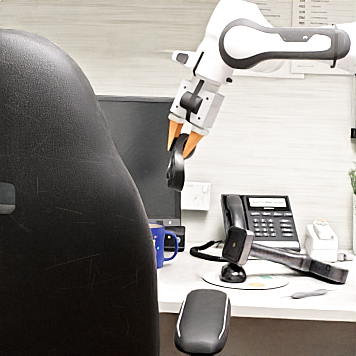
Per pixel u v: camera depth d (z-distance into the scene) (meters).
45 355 1.135
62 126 1.042
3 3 2.318
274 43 1.562
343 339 2.273
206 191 2.286
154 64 2.299
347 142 2.274
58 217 1.049
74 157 1.046
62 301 1.094
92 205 1.052
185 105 1.740
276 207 2.238
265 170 2.303
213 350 1.297
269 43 1.565
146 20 2.288
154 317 1.145
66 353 1.134
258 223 2.190
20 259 1.066
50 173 1.040
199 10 2.272
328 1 2.234
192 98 1.729
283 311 1.656
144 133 2.069
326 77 2.260
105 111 2.053
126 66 2.306
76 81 1.058
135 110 2.069
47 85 1.039
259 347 2.296
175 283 1.830
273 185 2.305
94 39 2.306
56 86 1.043
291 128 2.284
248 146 2.300
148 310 1.130
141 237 1.084
